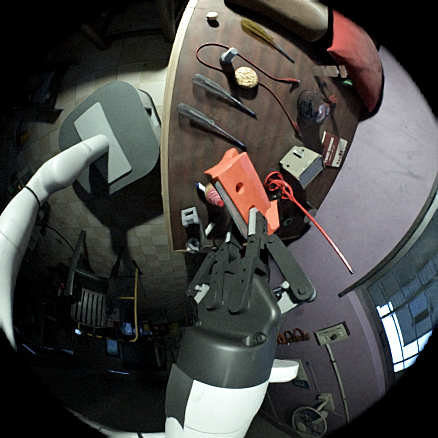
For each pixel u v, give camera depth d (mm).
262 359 52
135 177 531
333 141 378
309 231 778
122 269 1463
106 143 357
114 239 1099
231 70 196
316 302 661
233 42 130
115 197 837
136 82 390
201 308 112
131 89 273
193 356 56
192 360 54
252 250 112
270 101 268
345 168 483
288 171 377
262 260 121
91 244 1045
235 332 75
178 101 233
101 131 331
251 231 127
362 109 255
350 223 493
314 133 355
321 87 221
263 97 259
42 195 134
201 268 147
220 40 124
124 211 942
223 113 280
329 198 616
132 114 347
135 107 332
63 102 218
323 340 476
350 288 436
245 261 104
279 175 450
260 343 62
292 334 759
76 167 215
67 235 858
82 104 213
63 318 1309
